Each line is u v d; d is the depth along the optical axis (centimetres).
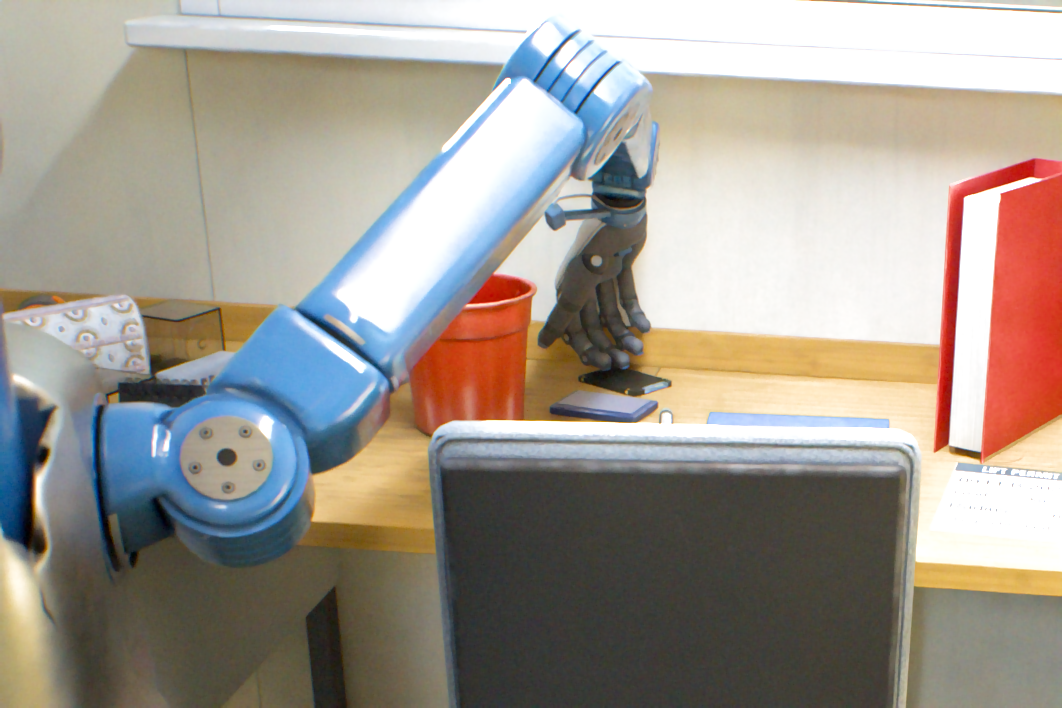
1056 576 163.4
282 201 217.6
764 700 155.3
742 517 146.3
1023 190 183.6
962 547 167.5
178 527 130.7
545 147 146.4
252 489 128.9
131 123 215.0
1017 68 195.3
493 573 147.4
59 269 223.4
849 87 206.8
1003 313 186.6
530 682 152.9
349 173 215.5
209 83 212.3
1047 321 197.6
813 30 203.8
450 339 184.6
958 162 209.4
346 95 211.6
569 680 153.0
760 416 196.5
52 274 223.7
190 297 223.6
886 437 147.2
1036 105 206.0
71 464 113.4
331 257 220.0
